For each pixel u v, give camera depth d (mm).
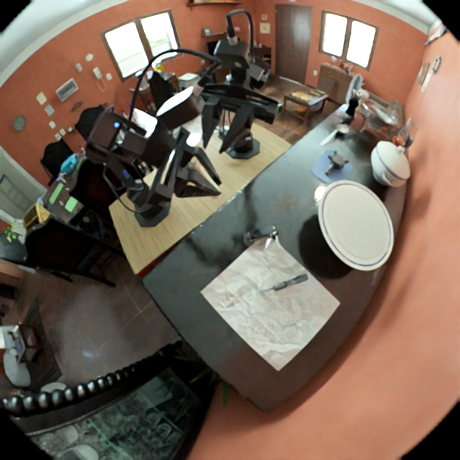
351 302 399
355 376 233
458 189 165
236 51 141
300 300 433
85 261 1103
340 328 371
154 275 514
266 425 267
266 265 492
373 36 835
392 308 310
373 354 245
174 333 1228
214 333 420
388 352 200
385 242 356
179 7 1194
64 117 1486
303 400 296
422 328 145
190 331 428
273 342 390
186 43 1962
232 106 257
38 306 1342
